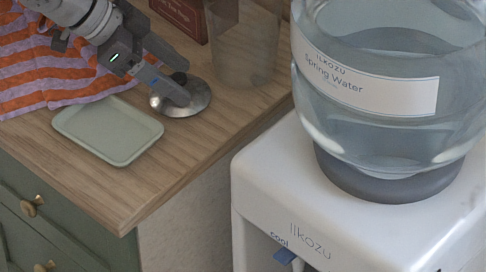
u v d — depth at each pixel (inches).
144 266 72.31
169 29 78.54
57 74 74.81
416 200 63.34
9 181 78.09
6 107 73.62
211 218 75.59
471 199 63.54
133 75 70.53
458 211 62.98
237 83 74.99
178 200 71.67
